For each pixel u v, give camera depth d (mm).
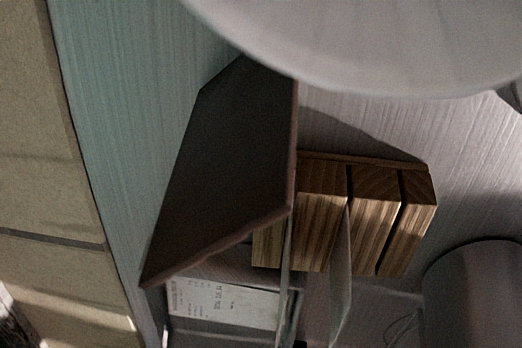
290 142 132
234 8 93
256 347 428
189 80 236
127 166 286
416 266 327
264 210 121
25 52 231
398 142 248
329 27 101
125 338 483
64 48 228
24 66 238
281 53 97
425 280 323
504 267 274
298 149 261
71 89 247
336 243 262
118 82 241
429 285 313
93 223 334
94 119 262
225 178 151
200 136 194
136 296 406
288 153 129
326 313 388
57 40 224
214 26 92
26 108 261
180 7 206
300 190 237
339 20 102
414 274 335
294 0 100
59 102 256
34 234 362
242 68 205
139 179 294
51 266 392
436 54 98
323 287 359
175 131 262
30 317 491
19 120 268
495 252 284
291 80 157
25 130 274
